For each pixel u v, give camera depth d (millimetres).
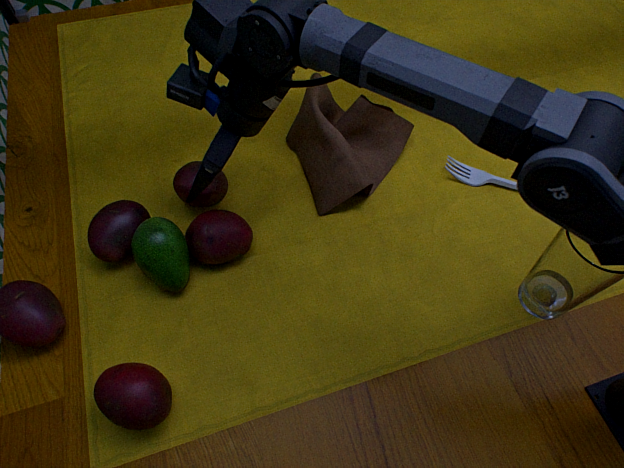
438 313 599
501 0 981
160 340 572
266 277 621
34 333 523
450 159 740
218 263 606
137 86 815
